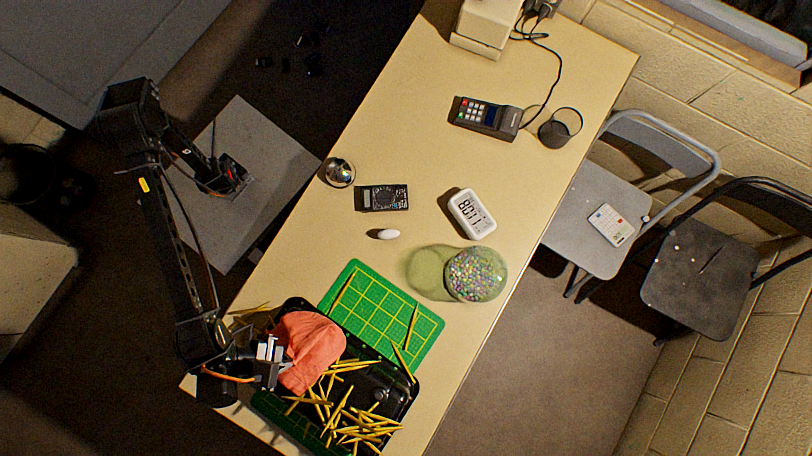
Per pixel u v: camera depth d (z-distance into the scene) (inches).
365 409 40.28
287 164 53.06
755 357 61.43
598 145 72.34
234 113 54.05
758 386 58.55
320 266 47.10
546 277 83.25
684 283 65.34
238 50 90.29
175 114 87.99
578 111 46.01
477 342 45.94
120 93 32.42
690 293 65.12
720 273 65.62
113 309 81.82
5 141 75.62
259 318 46.19
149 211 30.86
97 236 83.98
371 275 46.88
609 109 50.22
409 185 48.60
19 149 78.58
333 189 48.47
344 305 46.36
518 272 47.13
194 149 42.16
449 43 51.36
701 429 63.22
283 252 47.32
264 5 91.94
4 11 59.44
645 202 67.28
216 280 82.78
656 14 46.38
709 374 67.36
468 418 79.12
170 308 81.91
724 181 63.92
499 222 47.99
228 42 90.55
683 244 66.28
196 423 78.72
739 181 55.95
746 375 61.18
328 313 46.22
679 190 71.63
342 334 41.74
